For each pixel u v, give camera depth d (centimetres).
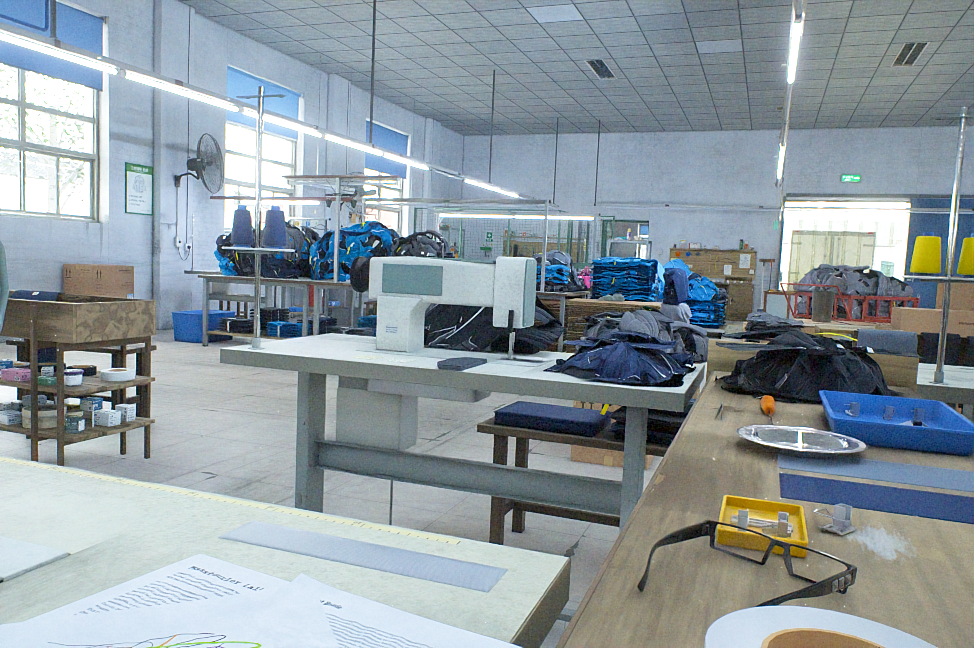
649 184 1693.1
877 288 926.1
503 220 1818.8
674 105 1406.0
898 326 585.2
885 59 1054.1
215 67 1018.5
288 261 773.1
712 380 181.8
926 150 1500.5
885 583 64.9
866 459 108.8
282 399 527.9
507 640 52.3
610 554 68.9
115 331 335.3
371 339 240.3
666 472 97.2
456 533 282.7
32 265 785.5
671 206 1524.9
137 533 69.0
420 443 418.6
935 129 1492.8
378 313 210.0
